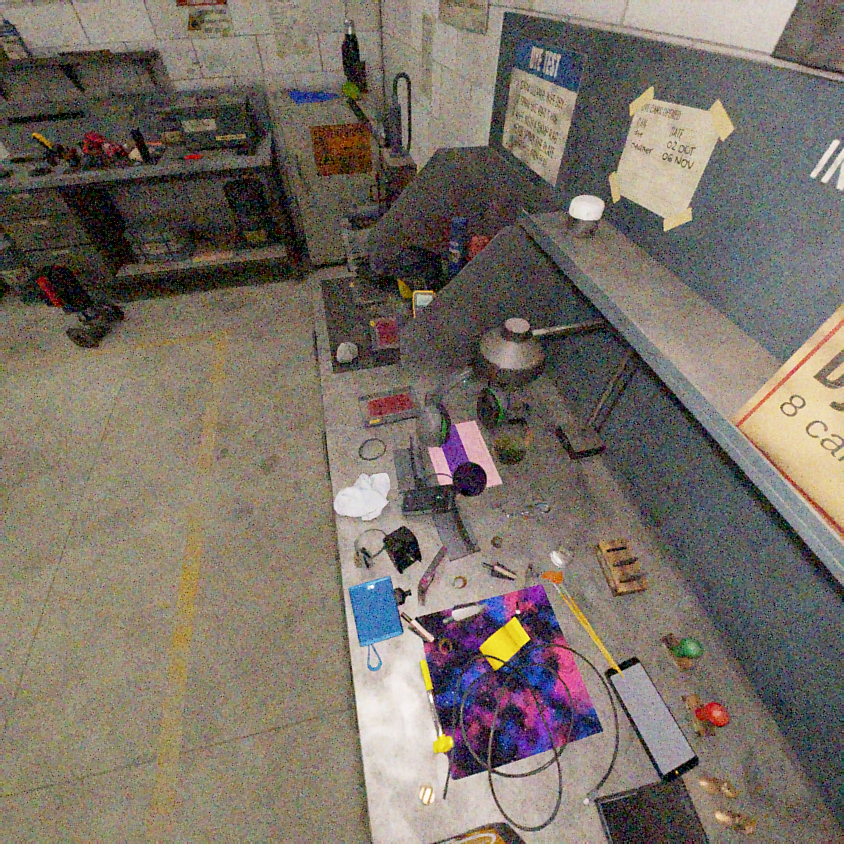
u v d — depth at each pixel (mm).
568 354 1027
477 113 1352
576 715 616
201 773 1219
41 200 2271
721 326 563
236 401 2270
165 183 2911
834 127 411
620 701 618
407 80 1410
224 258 2889
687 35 574
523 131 1034
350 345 1154
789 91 444
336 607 1550
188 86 2526
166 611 1534
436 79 1692
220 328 2719
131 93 2482
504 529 825
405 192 1316
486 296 1006
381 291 1386
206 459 2006
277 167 2947
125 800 1172
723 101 521
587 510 854
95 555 1676
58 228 2403
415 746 593
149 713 1319
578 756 585
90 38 2248
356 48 2450
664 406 733
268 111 2731
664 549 796
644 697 623
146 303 2921
